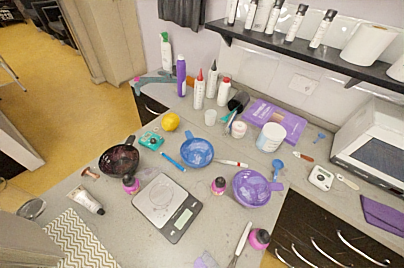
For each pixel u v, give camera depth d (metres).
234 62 0.949
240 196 0.560
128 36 2.155
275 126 0.672
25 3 3.155
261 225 0.511
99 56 2.198
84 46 2.080
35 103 2.043
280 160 0.663
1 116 1.716
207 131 0.760
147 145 0.649
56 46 3.127
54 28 2.775
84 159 1.591
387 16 0.540
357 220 0.549
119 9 1.915
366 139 0.567
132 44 2.253
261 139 0.681
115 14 1.907
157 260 0.429
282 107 0.922
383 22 0.552
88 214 0.486
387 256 0.557
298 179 0.634
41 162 1.490
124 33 2.098
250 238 0.464
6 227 0.321
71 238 0.442
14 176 1.415
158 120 0.778
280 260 1.109
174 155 0.654
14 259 0.303
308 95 0.817
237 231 0.493
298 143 0.764
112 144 1.740
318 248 0.718
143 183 0.565
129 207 0.509
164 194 0.525
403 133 0.513
